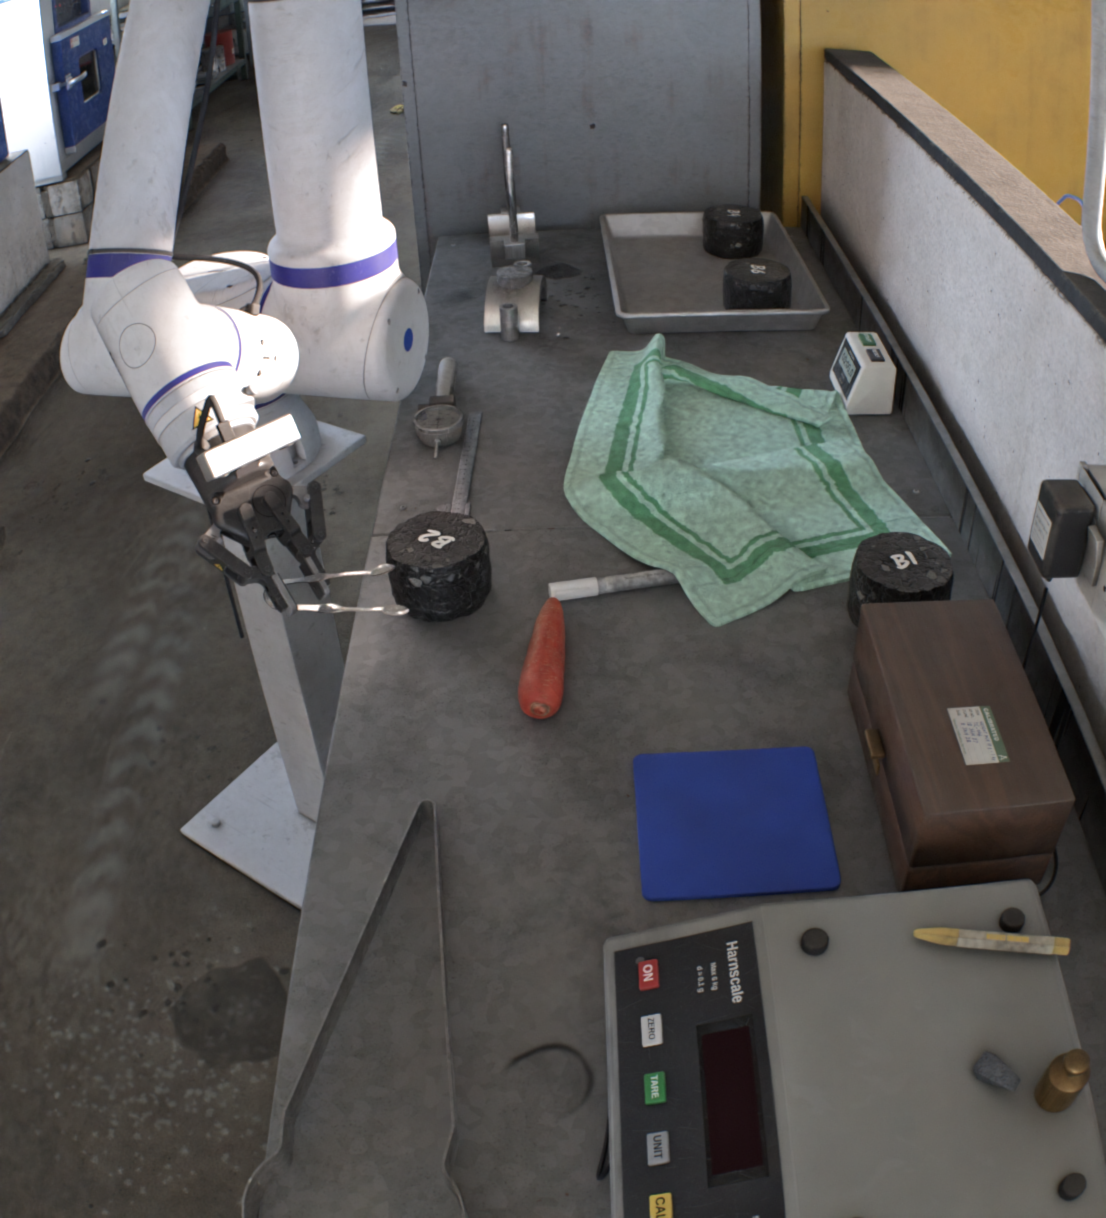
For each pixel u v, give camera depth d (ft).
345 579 8.582
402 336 4.587
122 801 6.904
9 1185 4.721
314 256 4.243
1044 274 3.185
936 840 2.585
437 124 6.096
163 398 3.325
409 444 4.544
